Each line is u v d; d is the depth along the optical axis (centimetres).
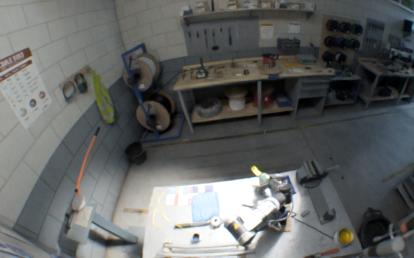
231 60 257.9
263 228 50.2
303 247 61.6
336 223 68.8
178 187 89.6
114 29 169.8
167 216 74.5
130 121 222.2
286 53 266.4
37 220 36.0
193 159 216.6
